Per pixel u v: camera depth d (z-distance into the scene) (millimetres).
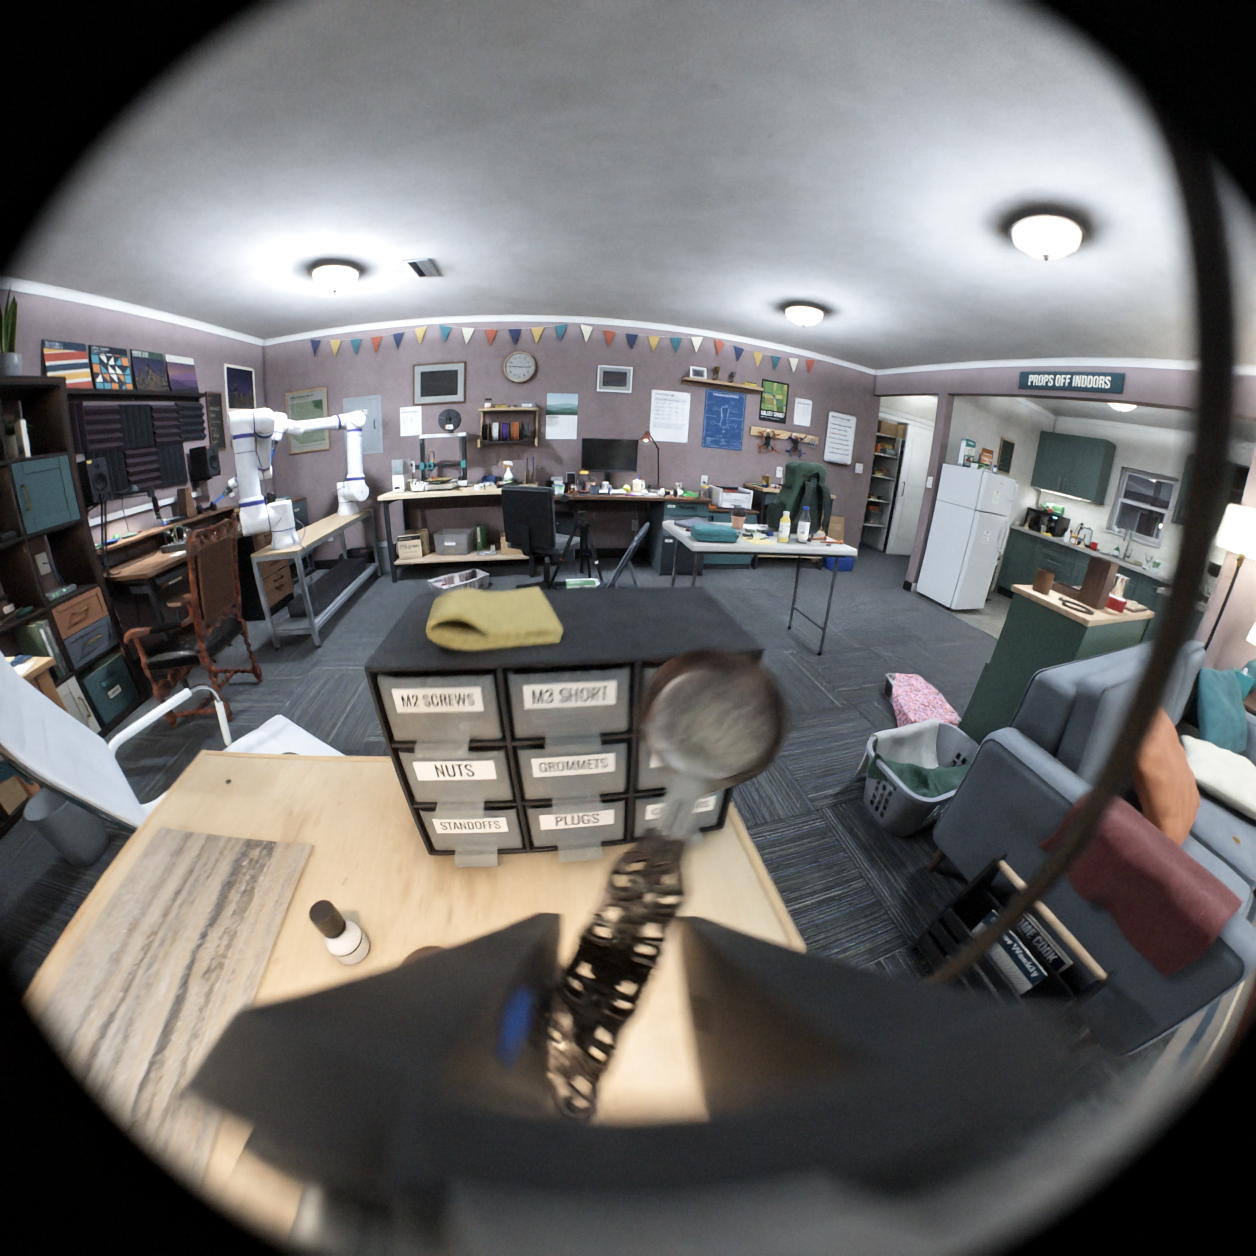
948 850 1039
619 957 90
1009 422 3581
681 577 3998
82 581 1169
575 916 304
